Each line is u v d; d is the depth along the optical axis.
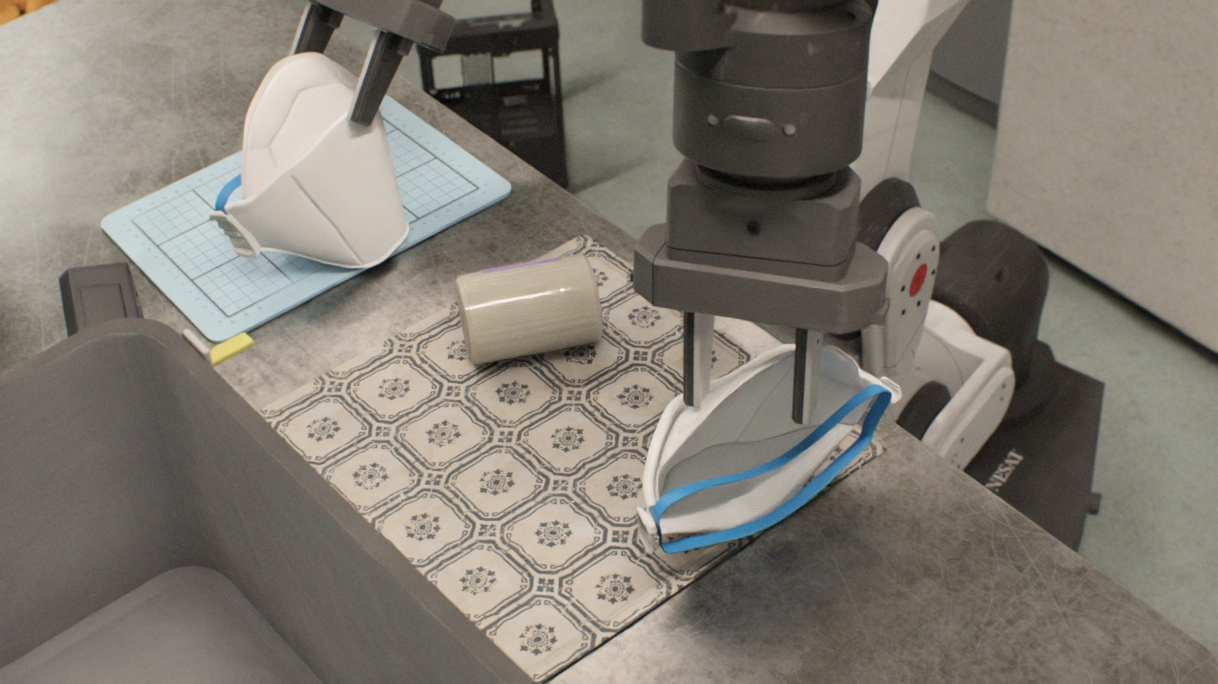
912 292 1.343
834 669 0.818
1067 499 1.743
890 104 1.284
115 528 0.827
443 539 0.890
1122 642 0.821
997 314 1.725
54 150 1.190
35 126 1.216
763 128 0.703
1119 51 1.991
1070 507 1.734
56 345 0.755
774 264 0.752
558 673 0.822
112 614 0.845
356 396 0.977
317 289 1.049
